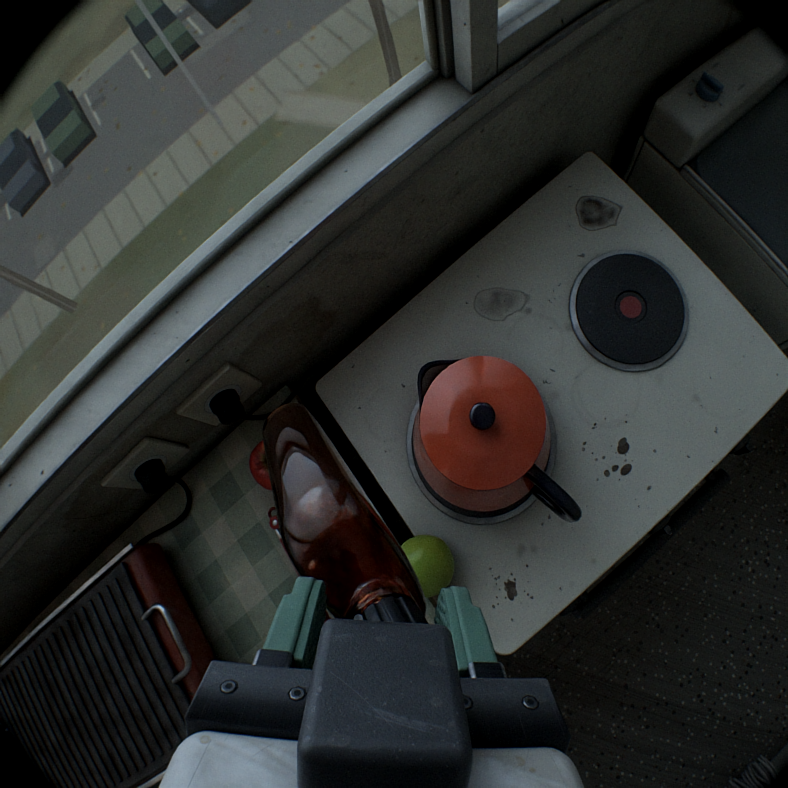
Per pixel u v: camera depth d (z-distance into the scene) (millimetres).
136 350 461
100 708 486
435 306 608
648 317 554
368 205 473
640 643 1235
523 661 1277
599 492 533
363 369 607
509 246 608
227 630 563
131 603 504
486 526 546
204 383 499
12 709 500
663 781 1148
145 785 463
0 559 477
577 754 1204
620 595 1269
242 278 456
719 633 1203
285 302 493
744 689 1160
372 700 81
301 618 142
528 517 541
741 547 1236
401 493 569
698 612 1224
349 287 556
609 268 573
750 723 1136
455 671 90
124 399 444
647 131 676
